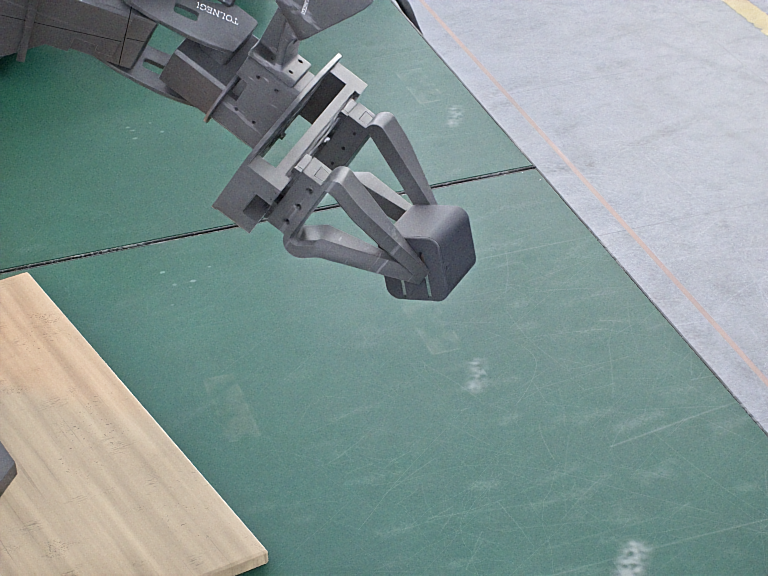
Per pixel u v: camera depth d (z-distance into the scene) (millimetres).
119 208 1508
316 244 1027
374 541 1124
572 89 3546
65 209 1512
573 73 3607
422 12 3911
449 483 1168
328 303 1362
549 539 1115
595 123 3416
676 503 1137
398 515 1144
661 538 1109
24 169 1578
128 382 1289
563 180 3235
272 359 1302
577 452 1188
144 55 1075
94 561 1107
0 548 1123
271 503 1162
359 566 1104
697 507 1132
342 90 1091
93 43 1042
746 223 3068
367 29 1788
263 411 1249
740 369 2706
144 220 1488
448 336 1314
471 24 3841
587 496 1148
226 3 1046
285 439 1220
